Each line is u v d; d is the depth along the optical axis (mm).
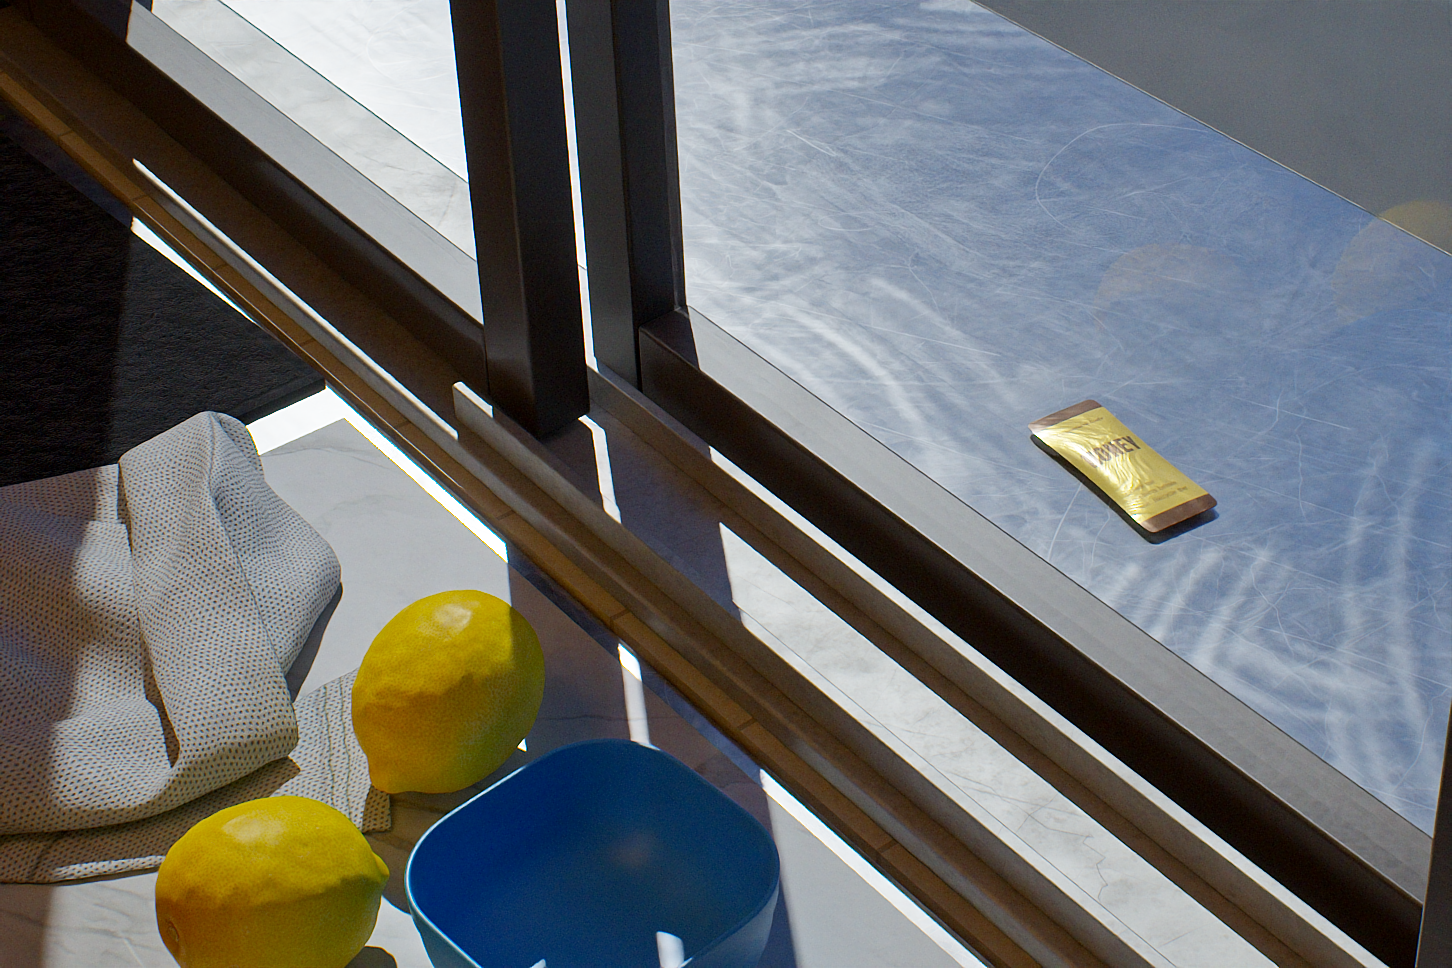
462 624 896
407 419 1096
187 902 807
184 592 955
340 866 822
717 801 850
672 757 862
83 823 892
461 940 847
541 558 1021
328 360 1132
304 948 811
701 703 957
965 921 866
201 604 950
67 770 899
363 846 836
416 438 1085
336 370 1125
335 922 817
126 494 1009
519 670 898
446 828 842
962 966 848
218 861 809
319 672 968
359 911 825
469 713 885
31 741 905
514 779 857
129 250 1198
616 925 858
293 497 1052
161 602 956
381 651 897
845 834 906
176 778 896
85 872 885
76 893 880
